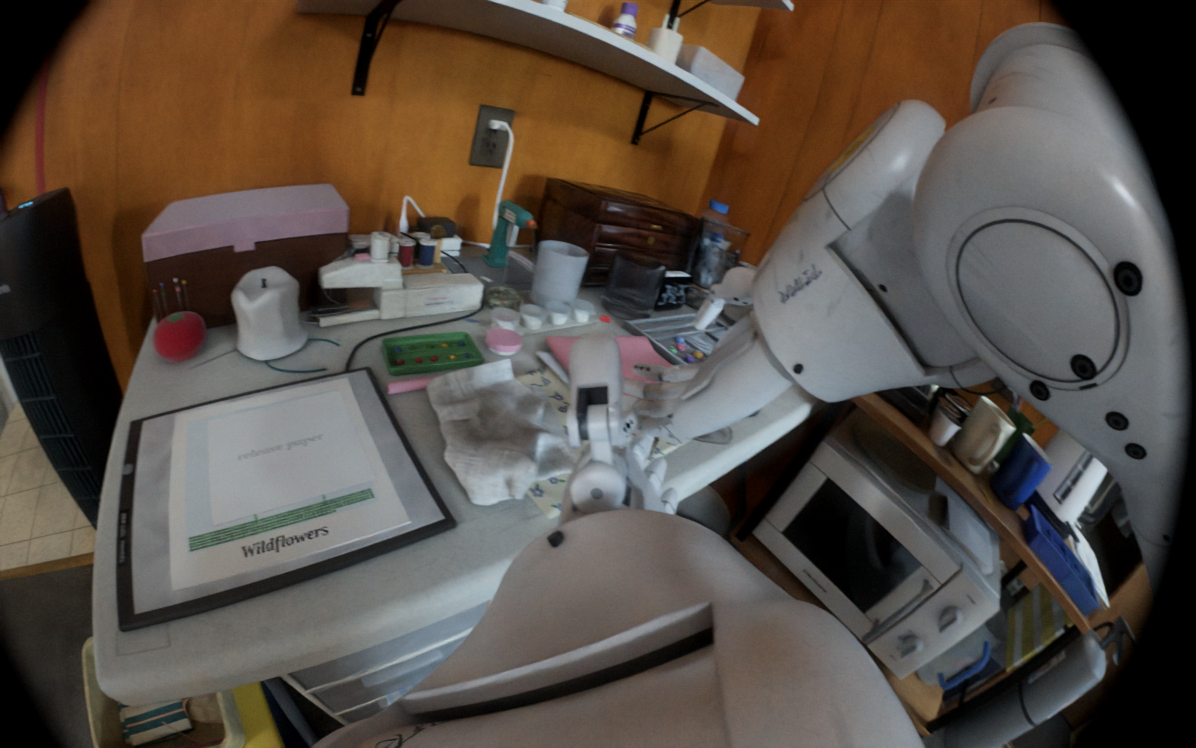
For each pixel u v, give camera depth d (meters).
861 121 0.652
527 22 0.401
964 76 0.409
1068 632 0.205
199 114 0.330
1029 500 0.378
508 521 0.283
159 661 0.118
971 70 0.388
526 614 0.081
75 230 0.211
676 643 0.056
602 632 0.059
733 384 0.201
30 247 0.138
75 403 0.249
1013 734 0.404
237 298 0.296
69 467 0.263
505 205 0.611
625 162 0.847
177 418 0.244
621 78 0.681
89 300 0.268
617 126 0.773
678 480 0.363
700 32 0.698
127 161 0.285
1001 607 1.136
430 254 0.569
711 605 0.052
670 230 0.699
